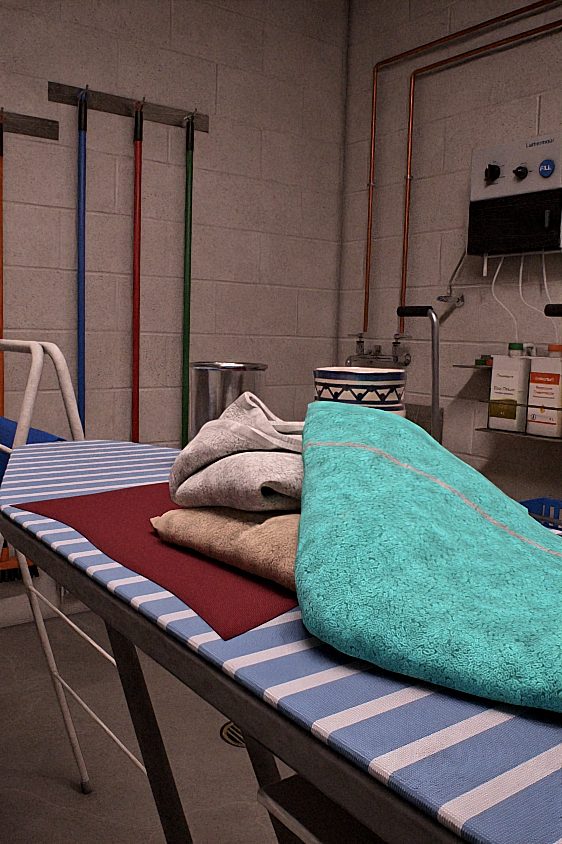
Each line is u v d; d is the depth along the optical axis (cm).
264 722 29.0
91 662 224.3
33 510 56.2
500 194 233.4
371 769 24.1
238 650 32.6
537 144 221.5
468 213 244.6
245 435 47.1
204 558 45.6
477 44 252.6
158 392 272.9
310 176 301.7
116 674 217.0
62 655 228.4
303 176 299.7
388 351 295.4
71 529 51.5
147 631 37.2
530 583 33.2
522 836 20.5
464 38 256.9
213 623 35.3
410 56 277.7
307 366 312.1
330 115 304.1
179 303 273.7
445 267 269.7
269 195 291.2
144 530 51.6
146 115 257.1
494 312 253.3
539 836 20.5
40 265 242.2
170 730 186.9
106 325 258.1
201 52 266.8
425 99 273.0
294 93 292.5
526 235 226.3
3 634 242.5
